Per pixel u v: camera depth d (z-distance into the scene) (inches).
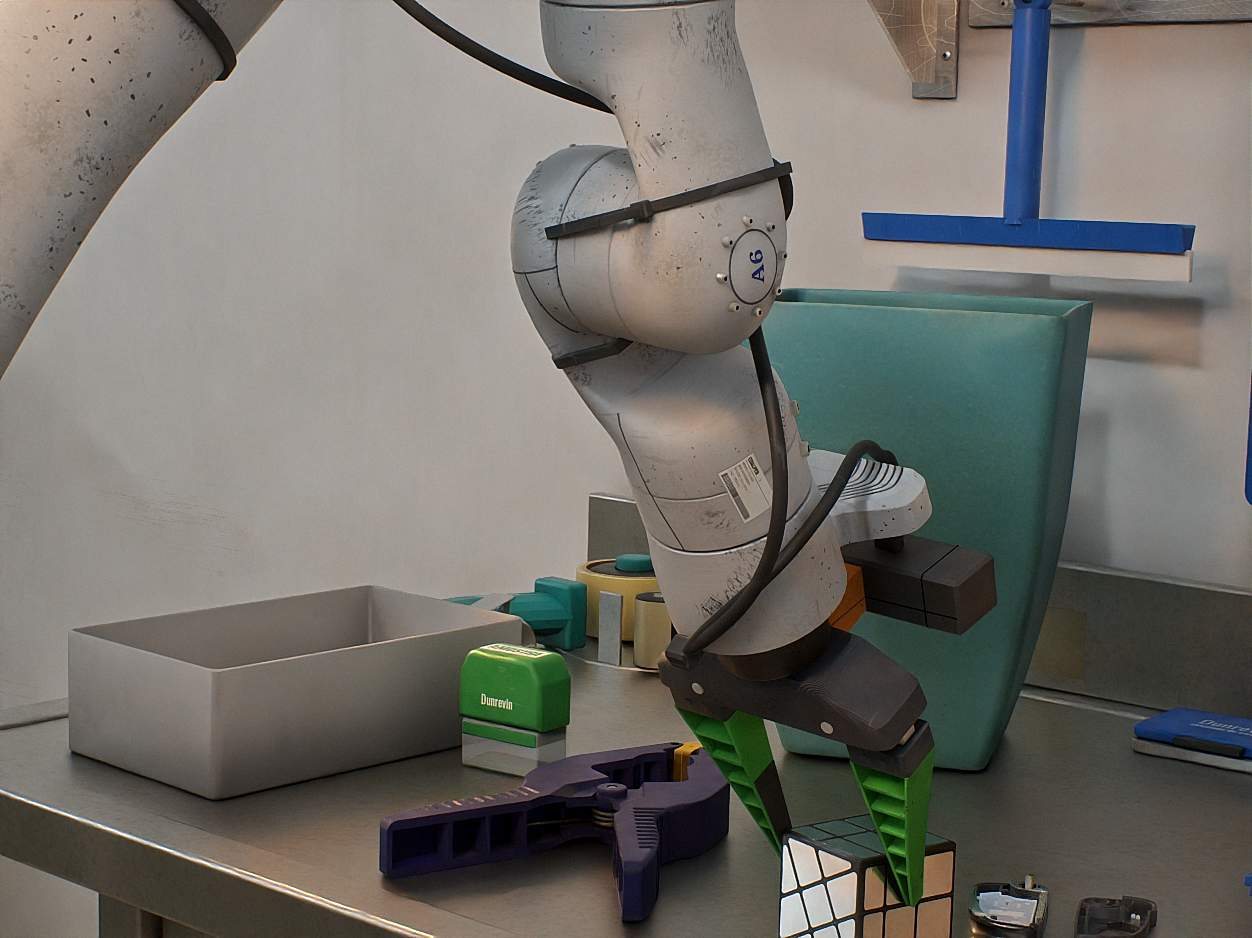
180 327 88.28
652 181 30.77
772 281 31.98
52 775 51.33
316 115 82.02
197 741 49.72
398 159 79.37
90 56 25.53
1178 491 60.48
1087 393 62.06
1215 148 58.95
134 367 90.46
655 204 30.78
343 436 82.48
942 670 52.72
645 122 30.69
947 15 63.75
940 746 53.42
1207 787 52.83
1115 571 60.43
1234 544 59.53
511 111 75.57
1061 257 58.87
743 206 31.44
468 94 76.83
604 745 55.37
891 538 37.77
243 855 45.24
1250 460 56.64
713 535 34.30
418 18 34.02
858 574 37.86
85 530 93.59
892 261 62.39
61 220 25.79
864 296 59.11
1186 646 59.13
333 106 81.38
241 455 86.44
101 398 92.10
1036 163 59.18
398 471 80.68
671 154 30.80
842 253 67.12
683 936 41.57
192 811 48.78
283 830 47.56
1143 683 60.06
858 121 66.35
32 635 96.79
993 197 63.53
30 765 52.13
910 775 36.57
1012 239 59.61
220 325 86.64
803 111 67.63
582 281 32.09
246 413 86.04
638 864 42.07
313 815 48.73
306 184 82.69
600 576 66.93
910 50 63.16
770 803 40.31
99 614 93.42
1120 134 60.74
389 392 80.66
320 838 47.07
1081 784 52.84
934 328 51.02
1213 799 51.79
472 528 78.43
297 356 83.81
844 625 37.92
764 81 68.50
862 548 38.19
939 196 64.71
